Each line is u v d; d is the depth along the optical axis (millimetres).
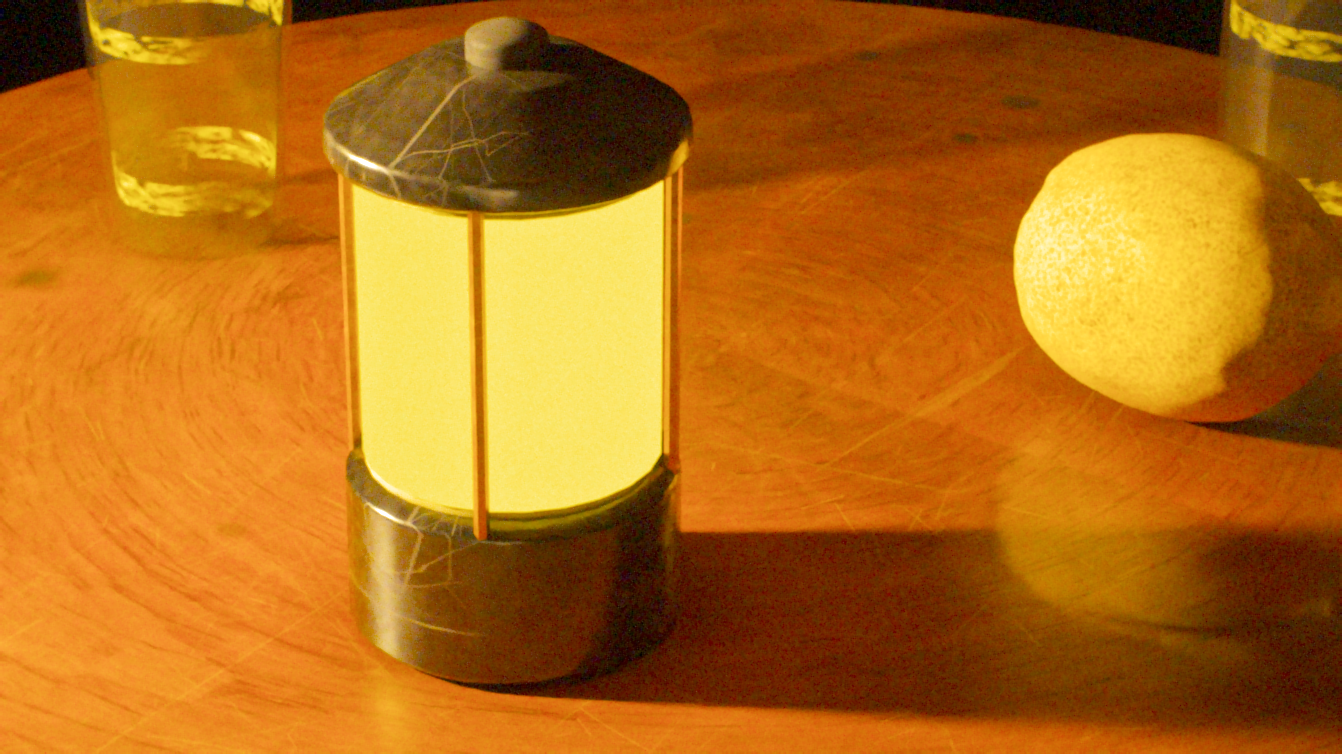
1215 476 862
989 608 797
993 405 900
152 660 772
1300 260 847
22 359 922
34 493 848
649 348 749
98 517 836
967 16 1193
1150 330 853
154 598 799
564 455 740
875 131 1087
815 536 830
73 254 989
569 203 707
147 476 857
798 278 977
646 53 1154
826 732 745
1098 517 841
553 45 741
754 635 785
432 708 753
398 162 710
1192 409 867
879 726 747
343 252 760
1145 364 859
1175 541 829
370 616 770
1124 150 870
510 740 741
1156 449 876
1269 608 798
